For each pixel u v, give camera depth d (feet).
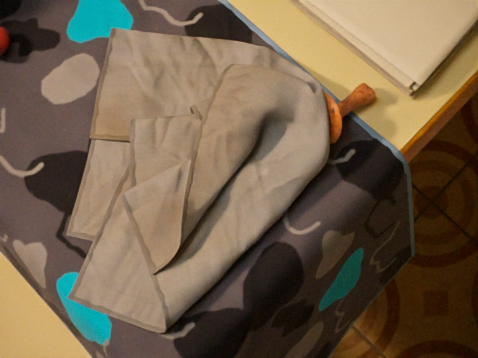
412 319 5.734
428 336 5.692
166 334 3.155
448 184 6.000
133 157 3.331
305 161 3.239
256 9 3.542
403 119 3.348
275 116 3.281
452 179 6.009
